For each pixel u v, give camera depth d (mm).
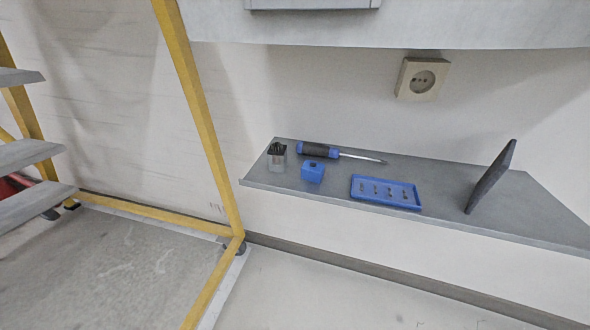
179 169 764
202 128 493
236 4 205
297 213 724
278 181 400
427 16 172
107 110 679
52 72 644
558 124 369
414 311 714
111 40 519
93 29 515
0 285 805
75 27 526
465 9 164
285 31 207
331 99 450
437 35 177
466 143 427
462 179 405
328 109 466
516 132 392
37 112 793
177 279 799
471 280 675
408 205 336
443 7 166
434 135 435
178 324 685
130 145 760
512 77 347
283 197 693
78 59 585
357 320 692
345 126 478
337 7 175
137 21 470
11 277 825
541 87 345
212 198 819
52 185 902
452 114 402
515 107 369
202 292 617
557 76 333
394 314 706
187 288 773
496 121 389
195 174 755
